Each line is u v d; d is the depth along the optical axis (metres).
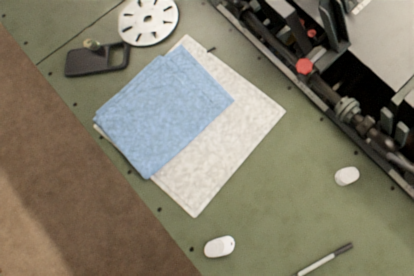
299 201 0.801
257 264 0.757
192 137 0.830
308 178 0.819
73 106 0.869
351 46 0.935
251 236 0.775
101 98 0.877
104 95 0.880
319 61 0.877
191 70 0.891
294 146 0.843
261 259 0.760
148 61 0.913
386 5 0.979
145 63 0.911
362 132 0.787
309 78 0.844
